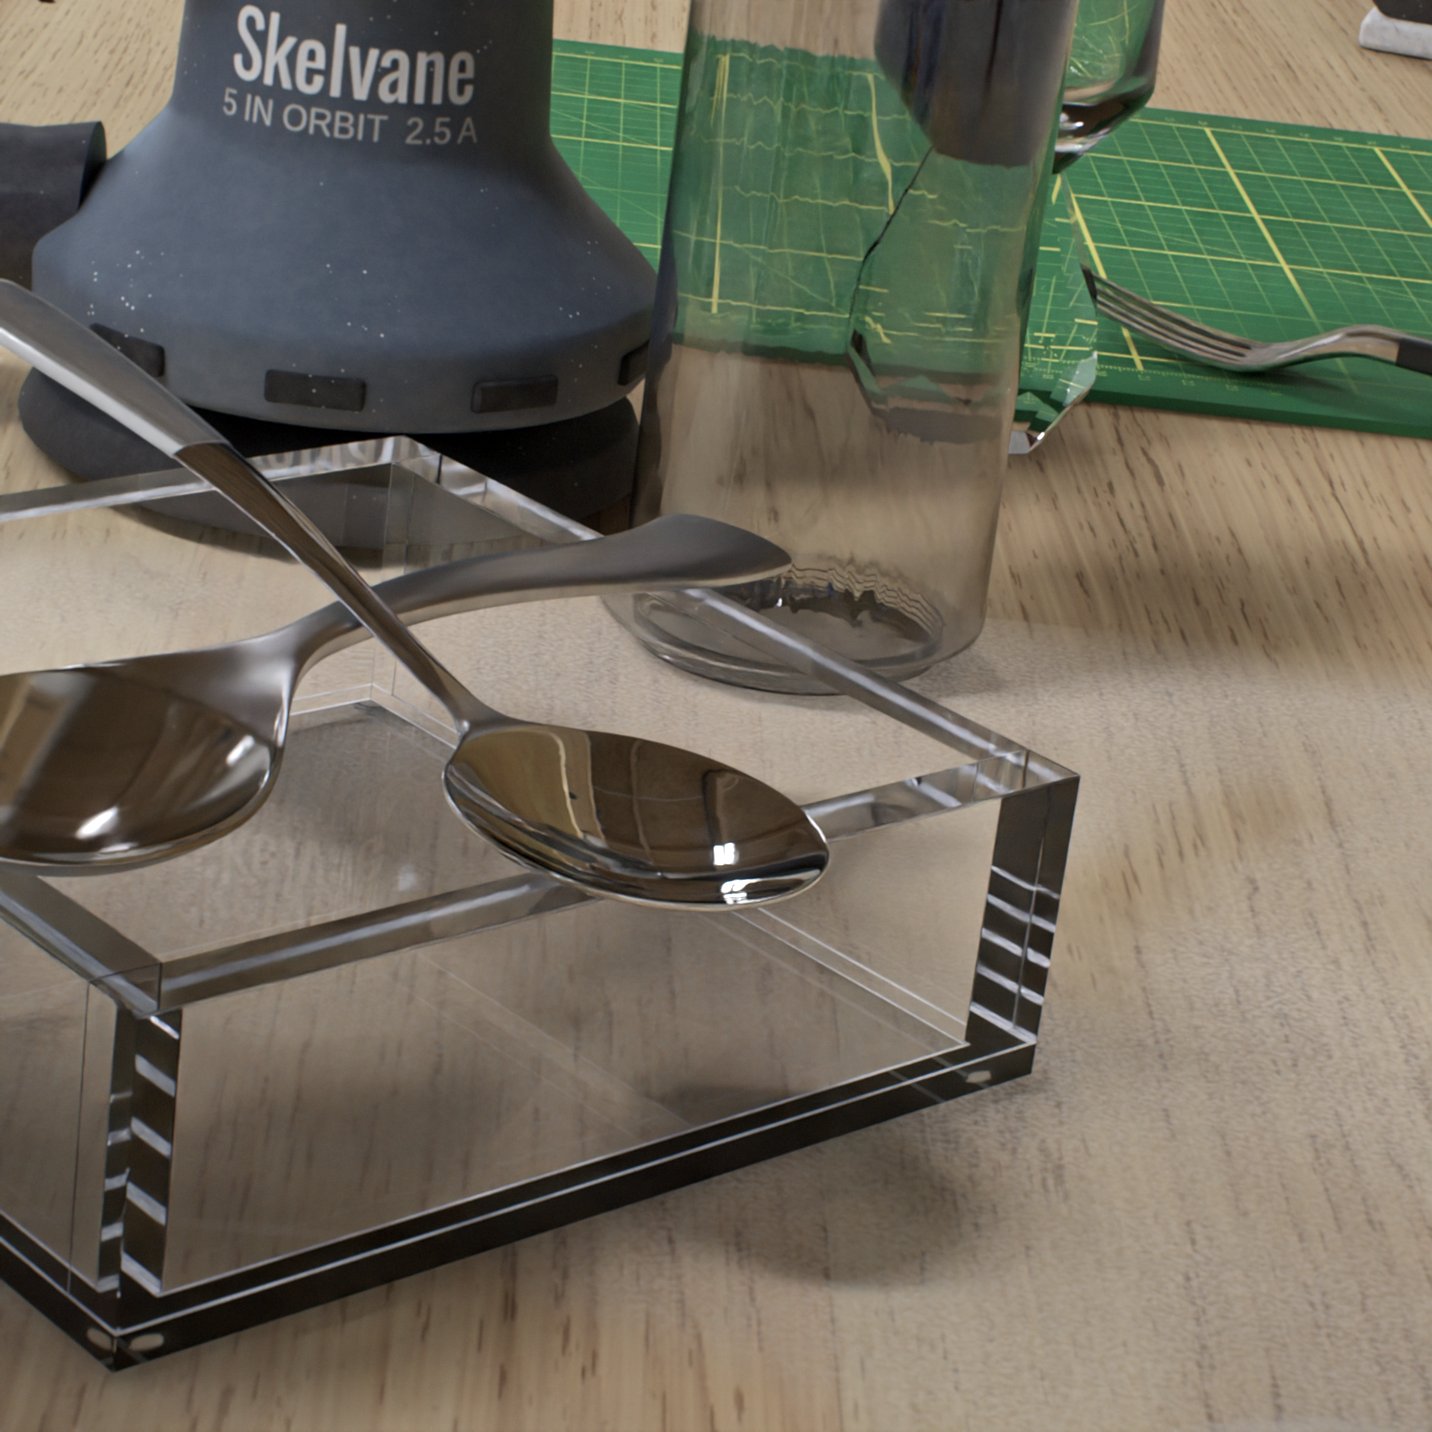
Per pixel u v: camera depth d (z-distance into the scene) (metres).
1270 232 1.012
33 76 1.020
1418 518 0.807
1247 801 0.649
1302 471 0.828
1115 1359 0.474
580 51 1.115
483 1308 0.468
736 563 0.583
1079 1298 0.487
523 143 0.719
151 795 0.473
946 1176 0.513
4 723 0.475
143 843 0.461
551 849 0.472
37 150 0.728
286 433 0.713
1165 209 1.021
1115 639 0.715
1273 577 0.760
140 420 0.528
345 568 0.507
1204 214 1.022
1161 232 0.998
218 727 0.479
